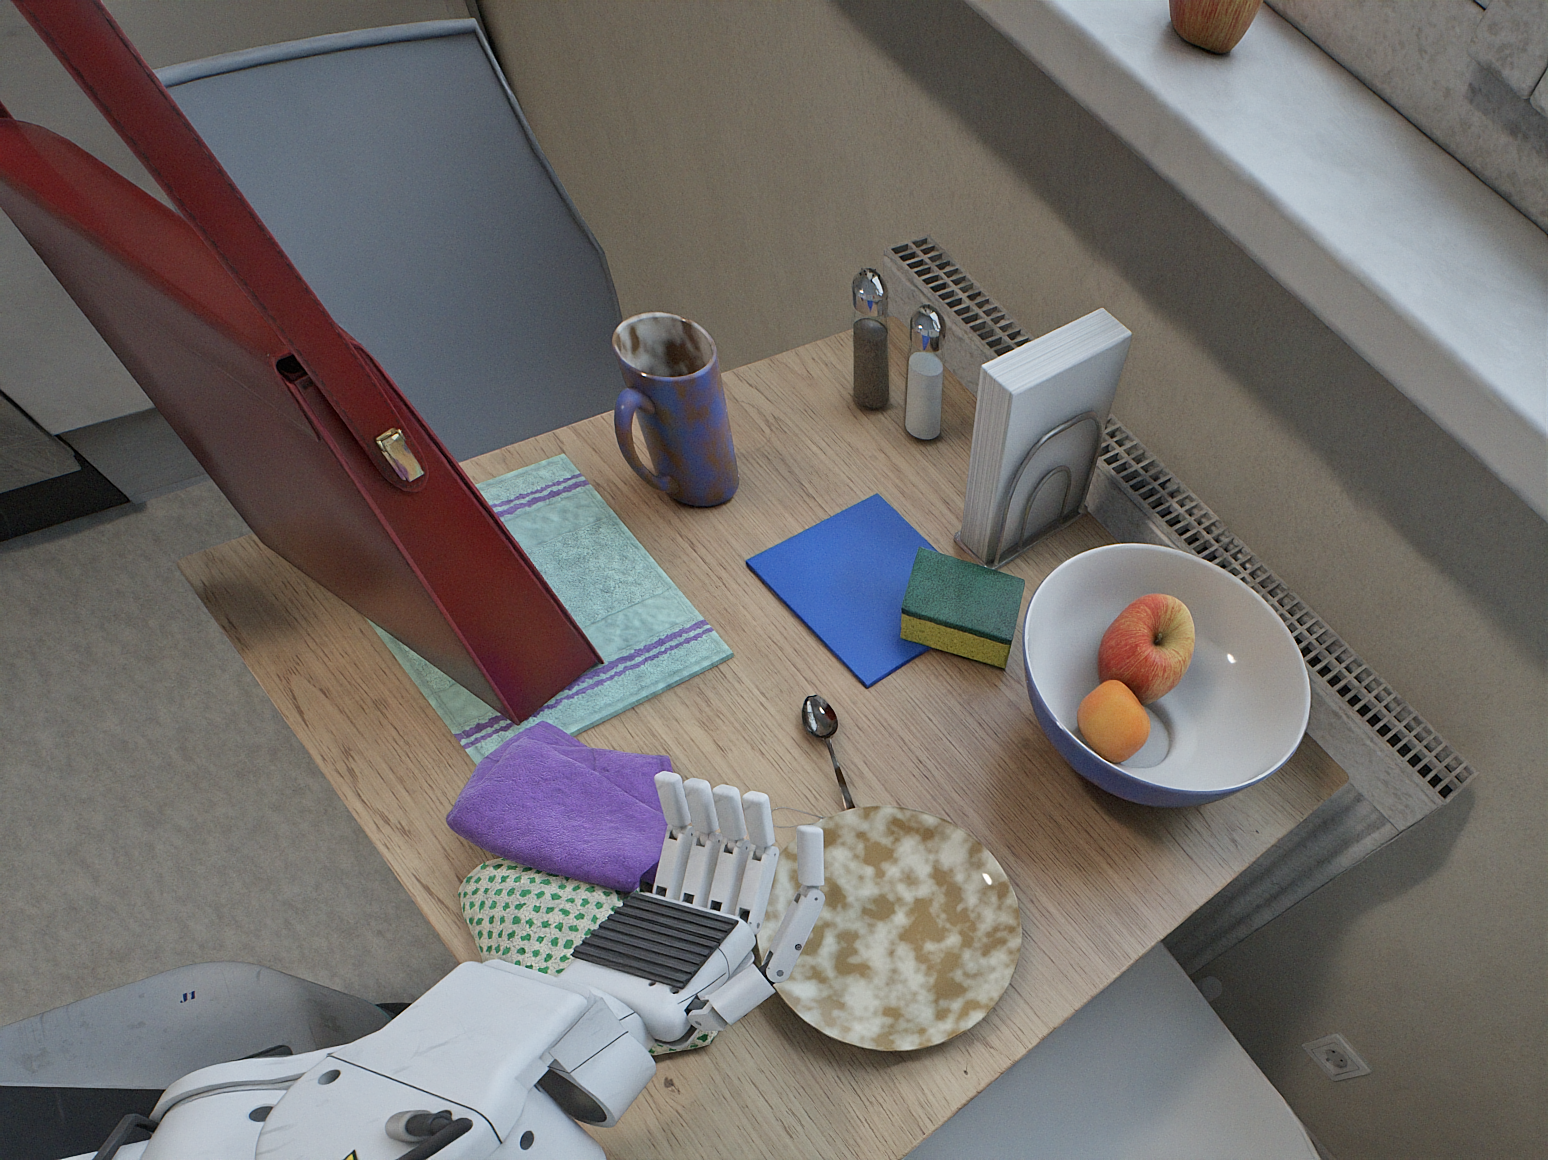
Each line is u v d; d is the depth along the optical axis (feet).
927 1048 1.404
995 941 1.458
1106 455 1.993
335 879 3.644
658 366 1.579
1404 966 2.568
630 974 1.028
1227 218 1.397
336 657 1.449
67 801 3.542
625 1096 0.945
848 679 1.647
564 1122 0.875
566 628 1.406
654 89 2.857
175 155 0.744
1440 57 1.418
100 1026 2.195
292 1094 0.701
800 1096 1.333
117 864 3.490
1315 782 1.791
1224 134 1.357
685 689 1.564
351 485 1.022
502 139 2.025
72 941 3.352
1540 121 1.370
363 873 3.677
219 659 3.903
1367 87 1.525
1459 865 2.152
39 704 3.665
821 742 1.581
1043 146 1.836
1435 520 1.661
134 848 3.526
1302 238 1.325
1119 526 2.046
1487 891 2.132
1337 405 1.675
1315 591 1.987
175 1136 0.725
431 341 2.239
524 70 3.509
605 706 1.502
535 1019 0.784
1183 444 2.028
